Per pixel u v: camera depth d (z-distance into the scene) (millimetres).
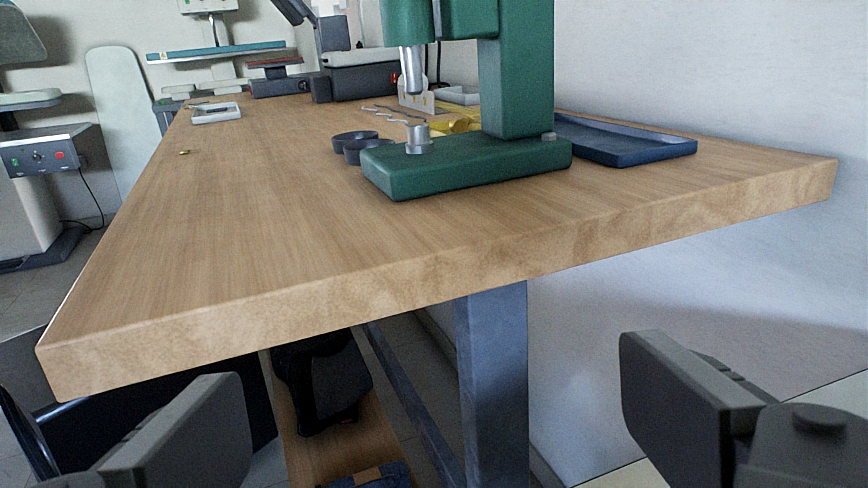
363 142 662
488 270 380
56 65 3164
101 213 3436
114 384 313
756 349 613
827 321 527
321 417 1117
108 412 1080
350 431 1178
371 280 350
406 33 458
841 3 457
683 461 83
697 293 680
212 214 493
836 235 501
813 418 61
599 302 891
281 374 1309
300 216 462
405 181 464
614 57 730
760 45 530
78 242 3279
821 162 469
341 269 350
